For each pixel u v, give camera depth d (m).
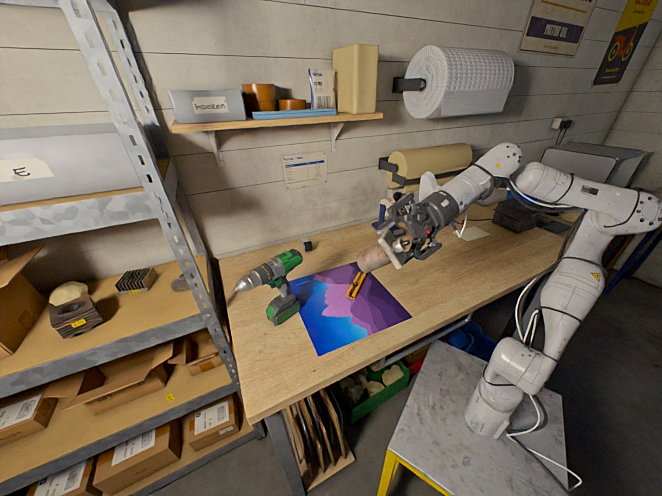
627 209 0.525
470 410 0.712
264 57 0.867
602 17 1.532
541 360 0.536
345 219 1.368
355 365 0.696
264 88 0.807
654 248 2.214
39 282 0.880
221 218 1.061
